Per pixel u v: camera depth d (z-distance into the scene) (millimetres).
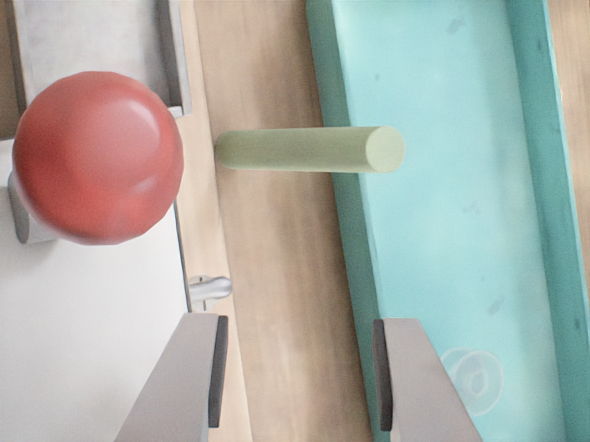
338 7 383
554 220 435
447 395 228
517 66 435
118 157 207
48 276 257
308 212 404
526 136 438
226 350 250
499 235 435
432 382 232
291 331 402
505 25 434
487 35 431
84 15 355
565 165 425
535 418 443
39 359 256
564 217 430
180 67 360
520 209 439
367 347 405
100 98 208
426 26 420
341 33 384
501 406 436
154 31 365
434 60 421
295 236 402
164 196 215
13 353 254
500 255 435
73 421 260
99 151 205
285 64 400
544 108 429
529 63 431
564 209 429
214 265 376
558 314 442
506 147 436
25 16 339
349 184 396
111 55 359
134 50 363
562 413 448
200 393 225
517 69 435
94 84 211
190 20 371
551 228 437
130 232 215
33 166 209
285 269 401
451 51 424
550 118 427
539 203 439
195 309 373
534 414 443
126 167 207
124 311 265
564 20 452
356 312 407
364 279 398
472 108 429
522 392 440
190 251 372
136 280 266
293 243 402
